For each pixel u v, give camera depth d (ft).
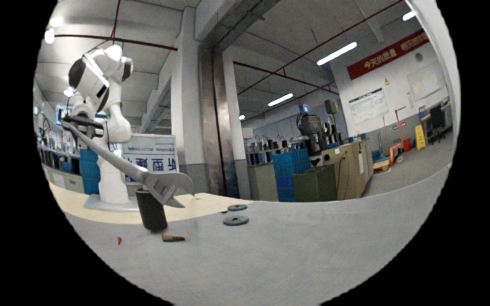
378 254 0.323
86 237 0.396
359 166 6.626
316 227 0.965
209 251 0.812
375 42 14.513
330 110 9.338
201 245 0.902
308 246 0.722
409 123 11.201
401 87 12.197
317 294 0.242
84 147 1.042
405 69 11.751
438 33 0.533
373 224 0.653
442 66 0.637
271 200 9.266
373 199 1.045
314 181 5.690
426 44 9.084
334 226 0.880
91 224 0.704
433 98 8.820
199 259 0.691
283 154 7.335
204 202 2.394
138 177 0.642
